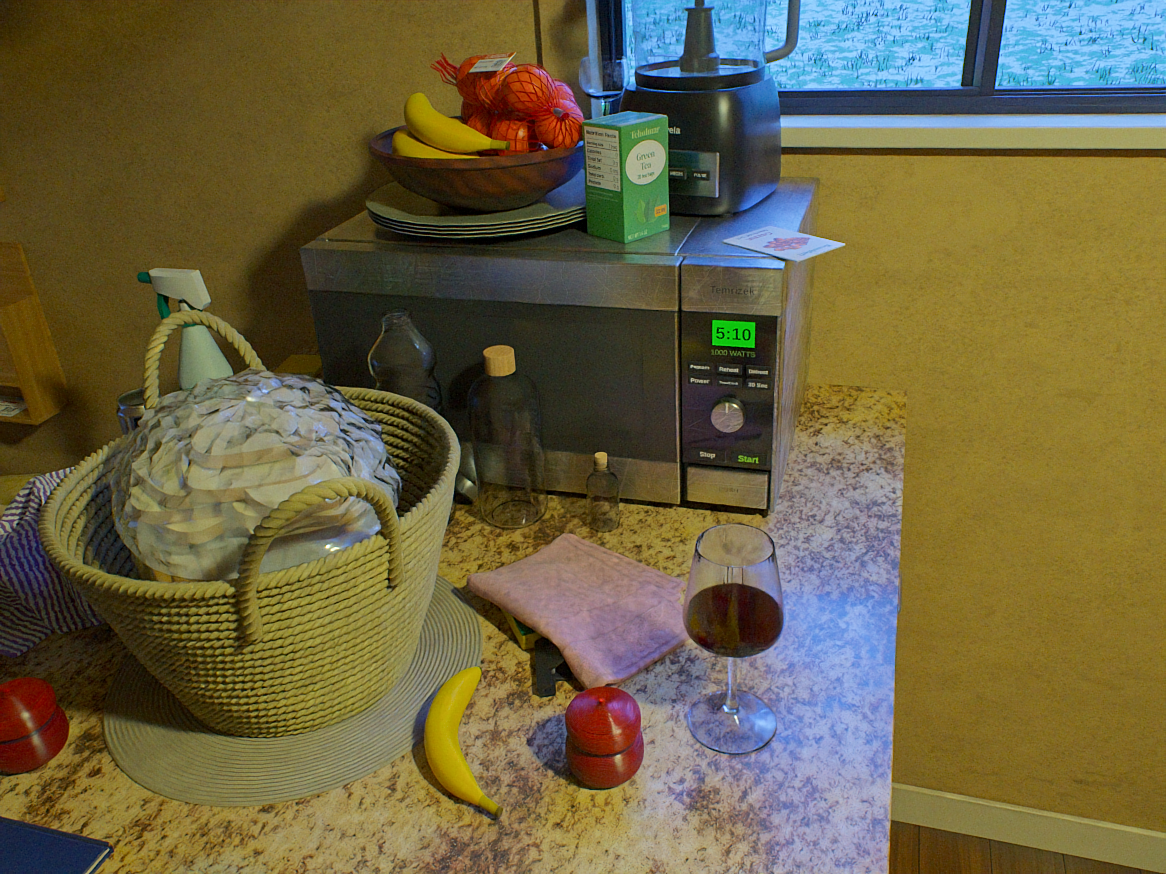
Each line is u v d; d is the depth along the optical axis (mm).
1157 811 1772
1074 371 1459
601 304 1151
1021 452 1539
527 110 1164
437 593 1126
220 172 1718
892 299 1486
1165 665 1636
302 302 1794
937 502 1618
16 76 1747
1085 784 1789
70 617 1110
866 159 1406
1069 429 1501
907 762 1882
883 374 1544
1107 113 1345
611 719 842
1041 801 1834
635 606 1065
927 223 1422
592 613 1038
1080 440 1504
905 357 1522
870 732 910
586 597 1061
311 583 797
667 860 798
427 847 821
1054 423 1503
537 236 1222
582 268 1137
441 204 1313
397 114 1576
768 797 849
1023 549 1613
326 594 815
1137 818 1791
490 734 931
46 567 1113
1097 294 1401
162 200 1779
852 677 975
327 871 805
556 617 1010
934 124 1346
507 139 1196
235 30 1590
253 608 790
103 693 1010
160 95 1682
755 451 1188
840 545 1177
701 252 1132
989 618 1689
